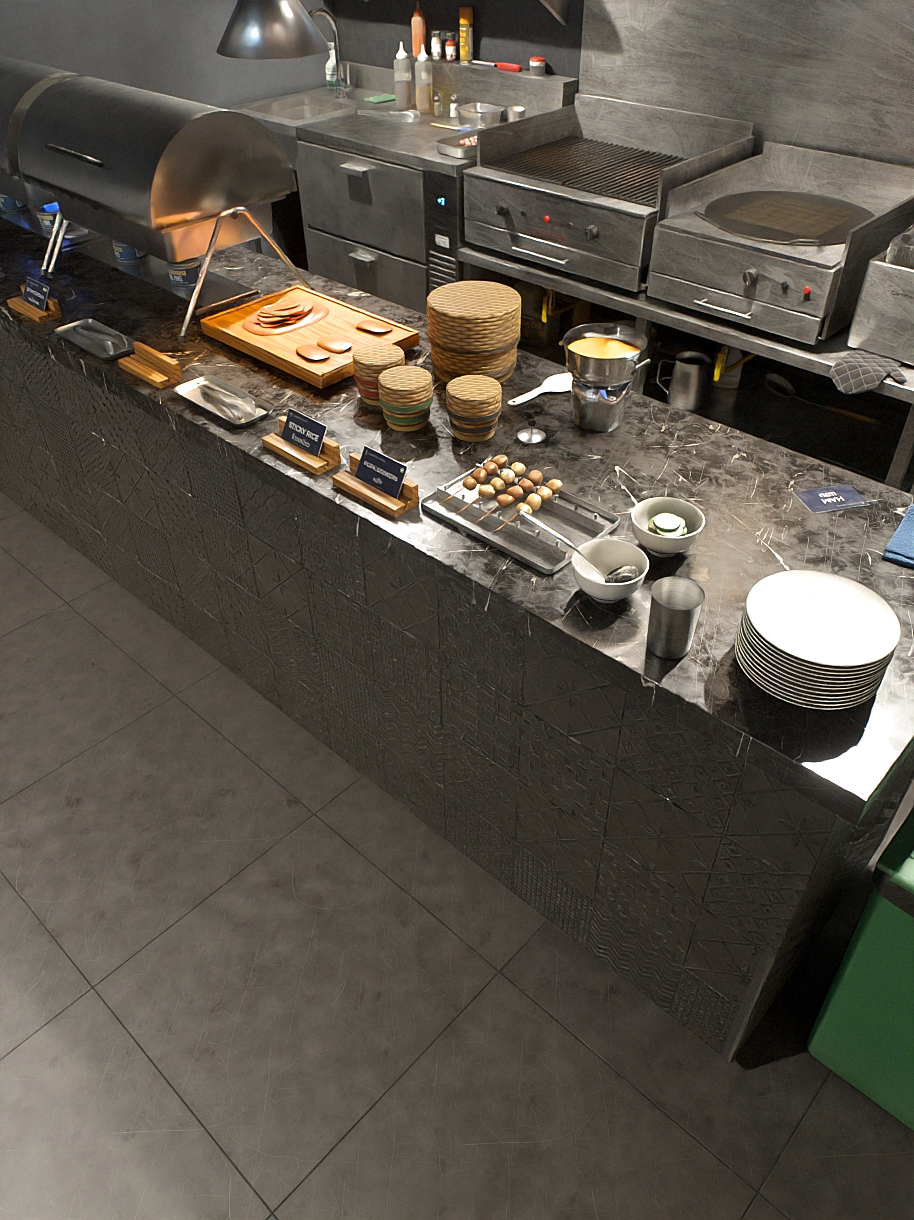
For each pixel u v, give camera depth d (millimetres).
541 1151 1635
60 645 2687
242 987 1876
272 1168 1619
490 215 3333
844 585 1277
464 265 3542
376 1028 1808
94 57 3591
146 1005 1850
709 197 3048
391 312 2281
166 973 1902
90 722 2449
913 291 2556
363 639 1873
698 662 1300
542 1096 1706
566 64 3591
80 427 2388
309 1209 1570
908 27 2758
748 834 1337
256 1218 1561
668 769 1392
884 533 1535
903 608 1385
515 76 3661
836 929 1959
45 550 3051
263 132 2098
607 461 1723
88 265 2564
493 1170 1612
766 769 1202
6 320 2298
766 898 1380
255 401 1906
